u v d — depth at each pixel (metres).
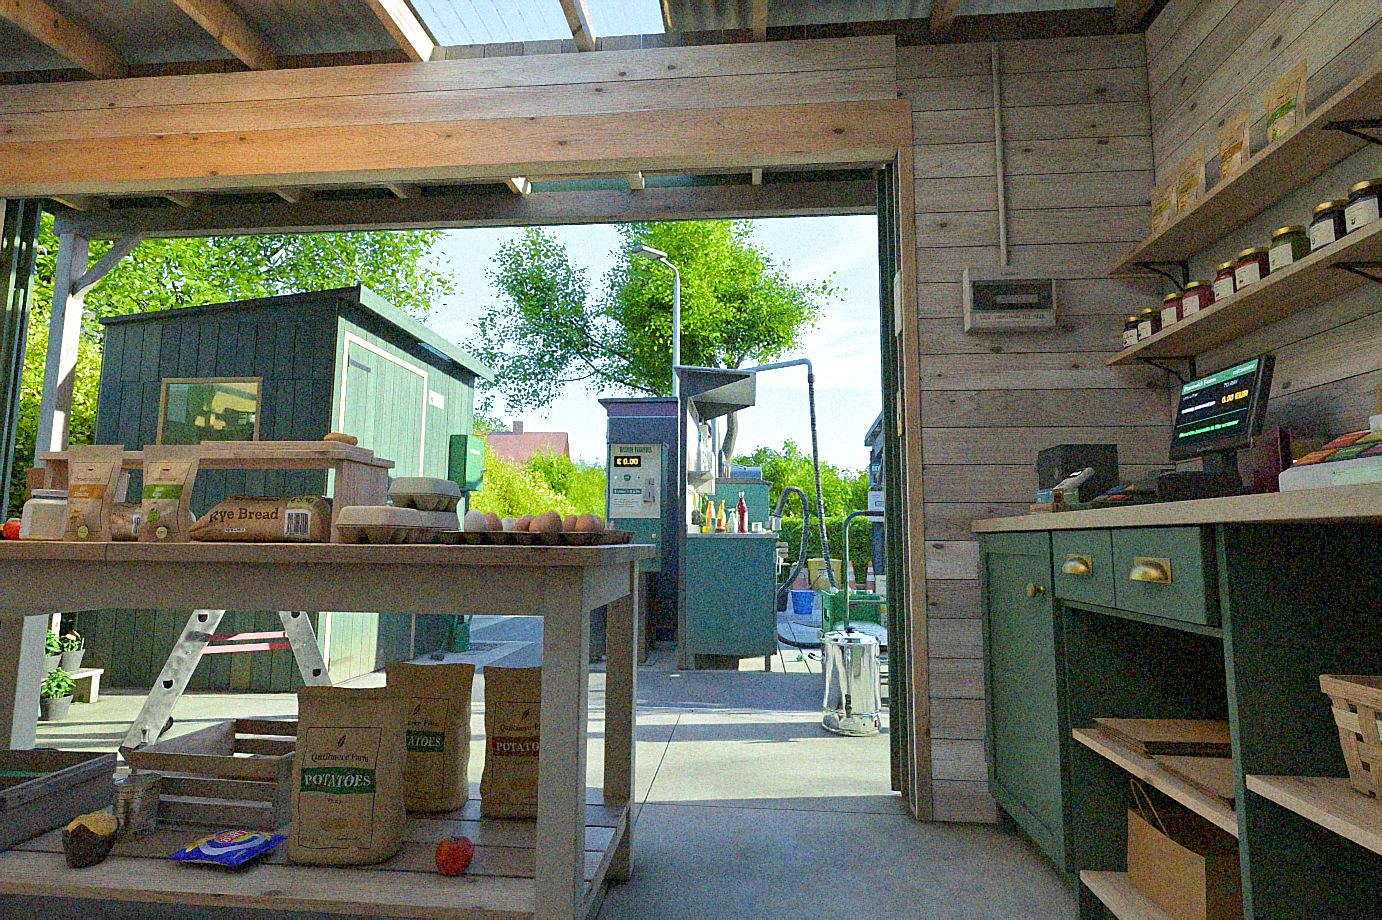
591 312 20.286
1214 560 1.078
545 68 2.459
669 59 2.420
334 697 1.419
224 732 1.803
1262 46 1.753
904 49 2.346
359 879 1.289
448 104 2.478
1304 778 0.991
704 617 4.507
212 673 3.778
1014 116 2.285
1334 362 1.539
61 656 3.414
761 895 1.625
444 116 2.474
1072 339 2.188
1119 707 1.550
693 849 1.864
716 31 2.503
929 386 2.212
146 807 1.460
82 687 3.456
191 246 7.984
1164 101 2.168
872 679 2.992
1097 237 2.217
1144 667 1.554
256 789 1.506
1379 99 1.305
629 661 1.748
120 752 2.513
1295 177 1.585
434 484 1.449
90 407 4.956
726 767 2.540
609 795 1.716
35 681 1.940
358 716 1.400
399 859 1.370
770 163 2.414
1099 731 1.527
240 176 2.529
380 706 1.415
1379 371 1.429
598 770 2.496
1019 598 1.812
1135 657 1.558
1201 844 1.445
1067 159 2.254
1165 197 1.980
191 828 1.508
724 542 4.549
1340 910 0.979
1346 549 1.030
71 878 1.284
